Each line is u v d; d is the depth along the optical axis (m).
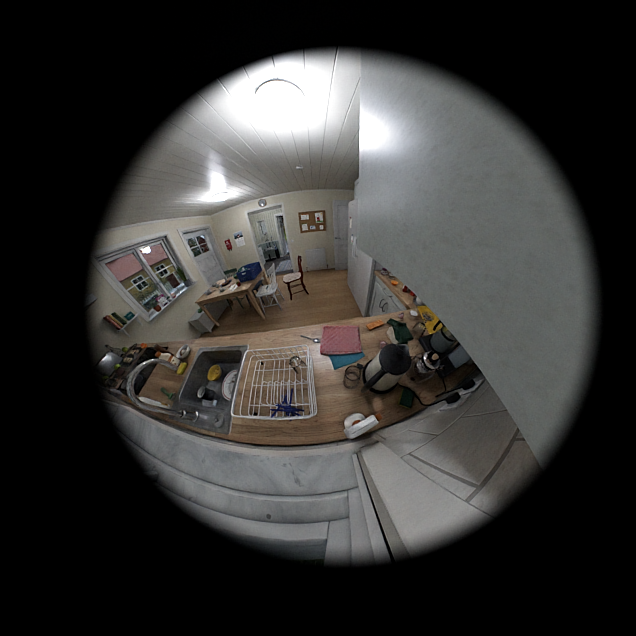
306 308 2.221
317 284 2.920
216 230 1.899
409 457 0.097
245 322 1.891
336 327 0.698
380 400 0.403
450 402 0.213
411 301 0.930
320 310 2.179
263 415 0.324
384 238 0.104
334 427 0.324
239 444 0.201
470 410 0.129
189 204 0.702
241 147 0.345
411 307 0.870
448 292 0.051
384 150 0.054
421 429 0.181
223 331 1.671
